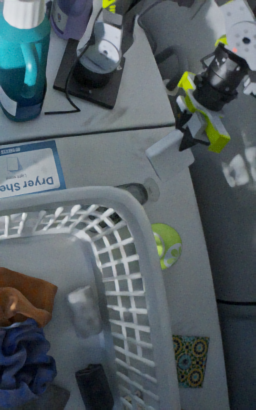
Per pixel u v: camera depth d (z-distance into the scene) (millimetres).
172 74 824
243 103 591
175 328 626
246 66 407
